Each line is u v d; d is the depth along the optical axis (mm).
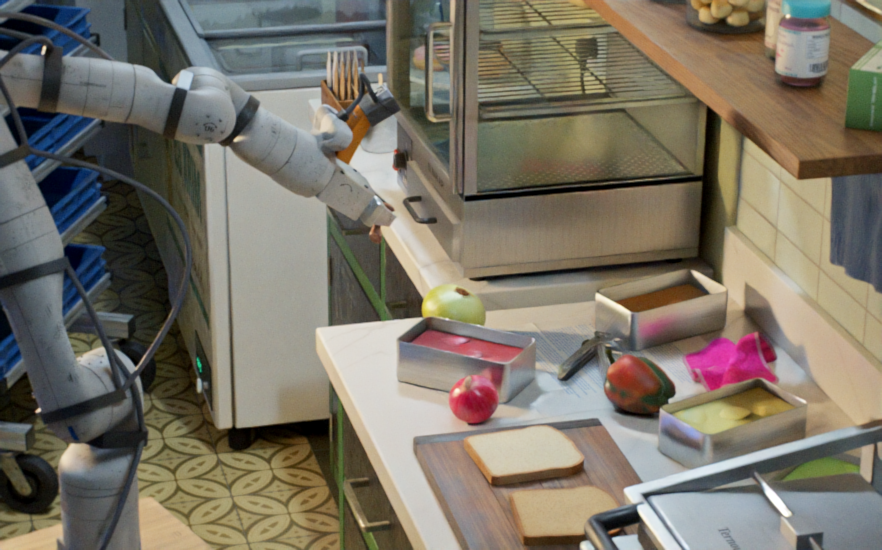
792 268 3076
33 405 4966
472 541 2531
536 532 2527
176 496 4566
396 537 2876
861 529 2239
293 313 4635
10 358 4459
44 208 2509
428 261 3396
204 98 2573
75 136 4656
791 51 2559
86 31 4677
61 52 2556
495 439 2748
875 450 2386
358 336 3127
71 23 4591
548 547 2520
